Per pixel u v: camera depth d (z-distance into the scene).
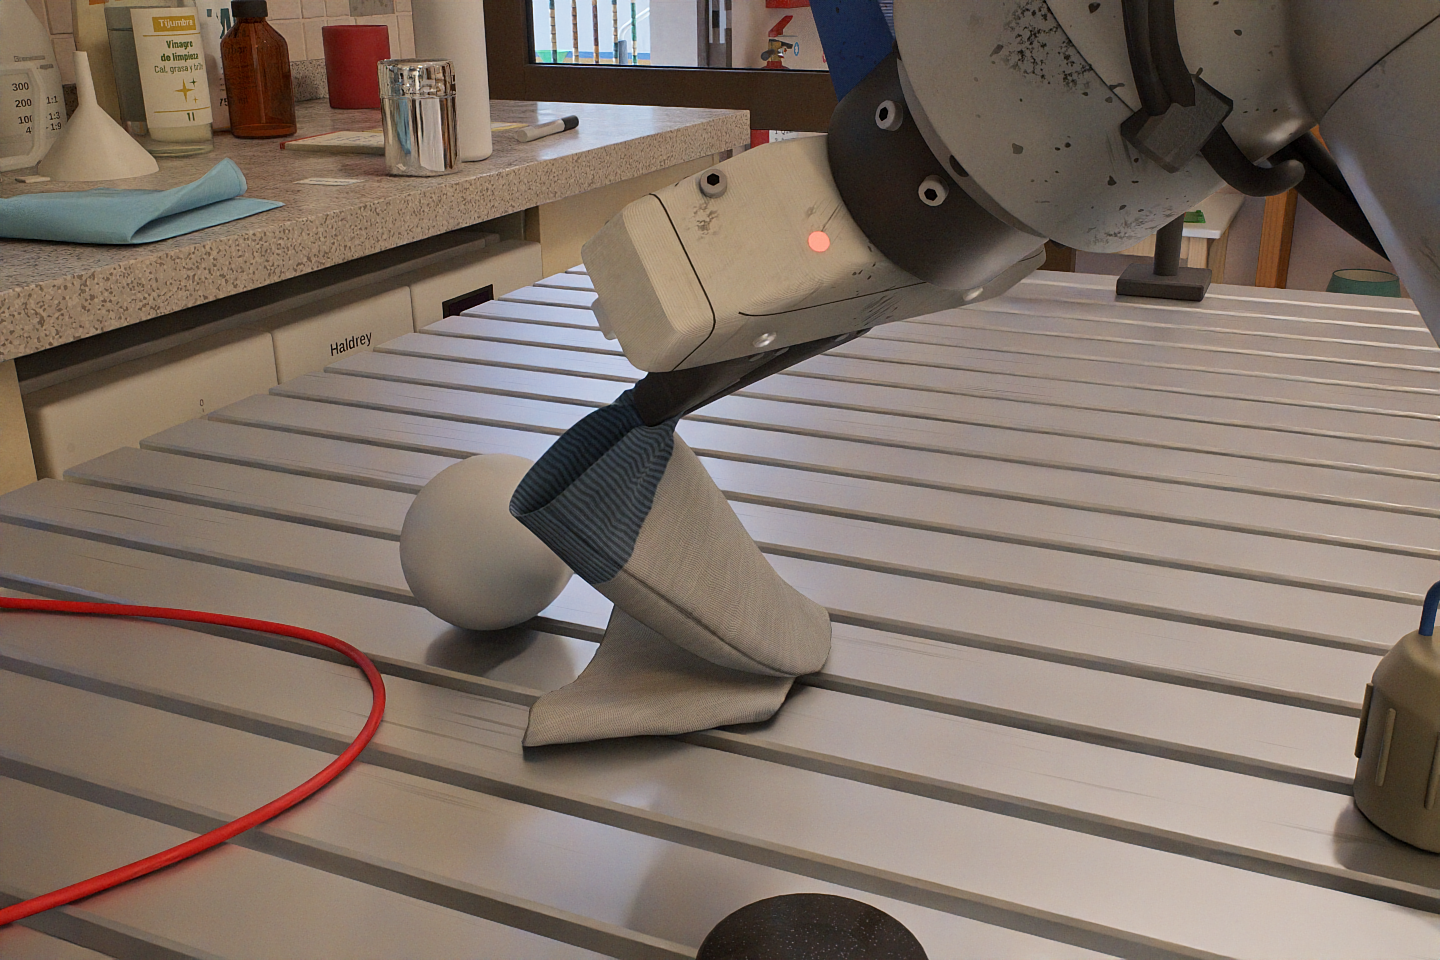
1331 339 0.888
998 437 0.714
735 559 0.440
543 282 1.058
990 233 0.301
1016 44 0.258
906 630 0.519
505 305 0.990
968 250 0.307
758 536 0.595
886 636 0.508
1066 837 0.392
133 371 0.957
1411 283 0.231
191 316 1.086
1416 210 0.219
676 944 0.351
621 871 0.379
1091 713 0.455
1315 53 0.227
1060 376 0.816
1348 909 0.362
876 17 0.315
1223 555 0.573
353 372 0.838
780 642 0.457
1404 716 0.379
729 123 1.651
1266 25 0.234
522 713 0.458
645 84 2.074
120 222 0.922
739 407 0.764
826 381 0.809
